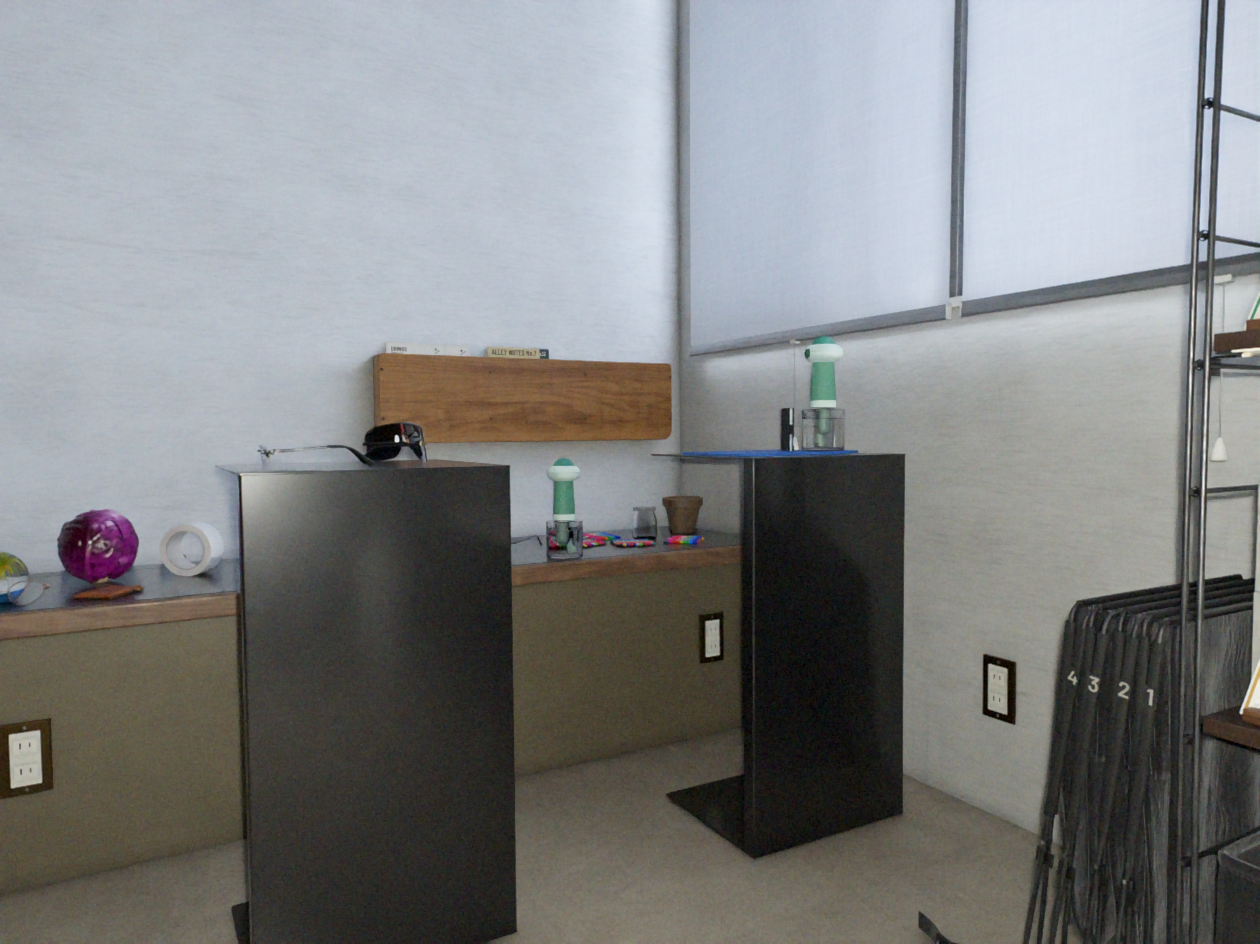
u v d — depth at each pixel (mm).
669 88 2498
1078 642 970
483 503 1213
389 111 2109
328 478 1105
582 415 2333
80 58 1798
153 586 1623
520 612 1829
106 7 1816
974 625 1673
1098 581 1452
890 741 1625
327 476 1104
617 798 1733
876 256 1768
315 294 2043
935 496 1744
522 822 1631
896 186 1716
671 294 2533
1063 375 1494
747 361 2270
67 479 1817
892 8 1711
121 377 1856
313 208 2032
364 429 2112
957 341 1684
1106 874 989
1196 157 869
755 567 1452
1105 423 1432
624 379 2392
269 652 1079
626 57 2424
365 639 1138
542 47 2299
